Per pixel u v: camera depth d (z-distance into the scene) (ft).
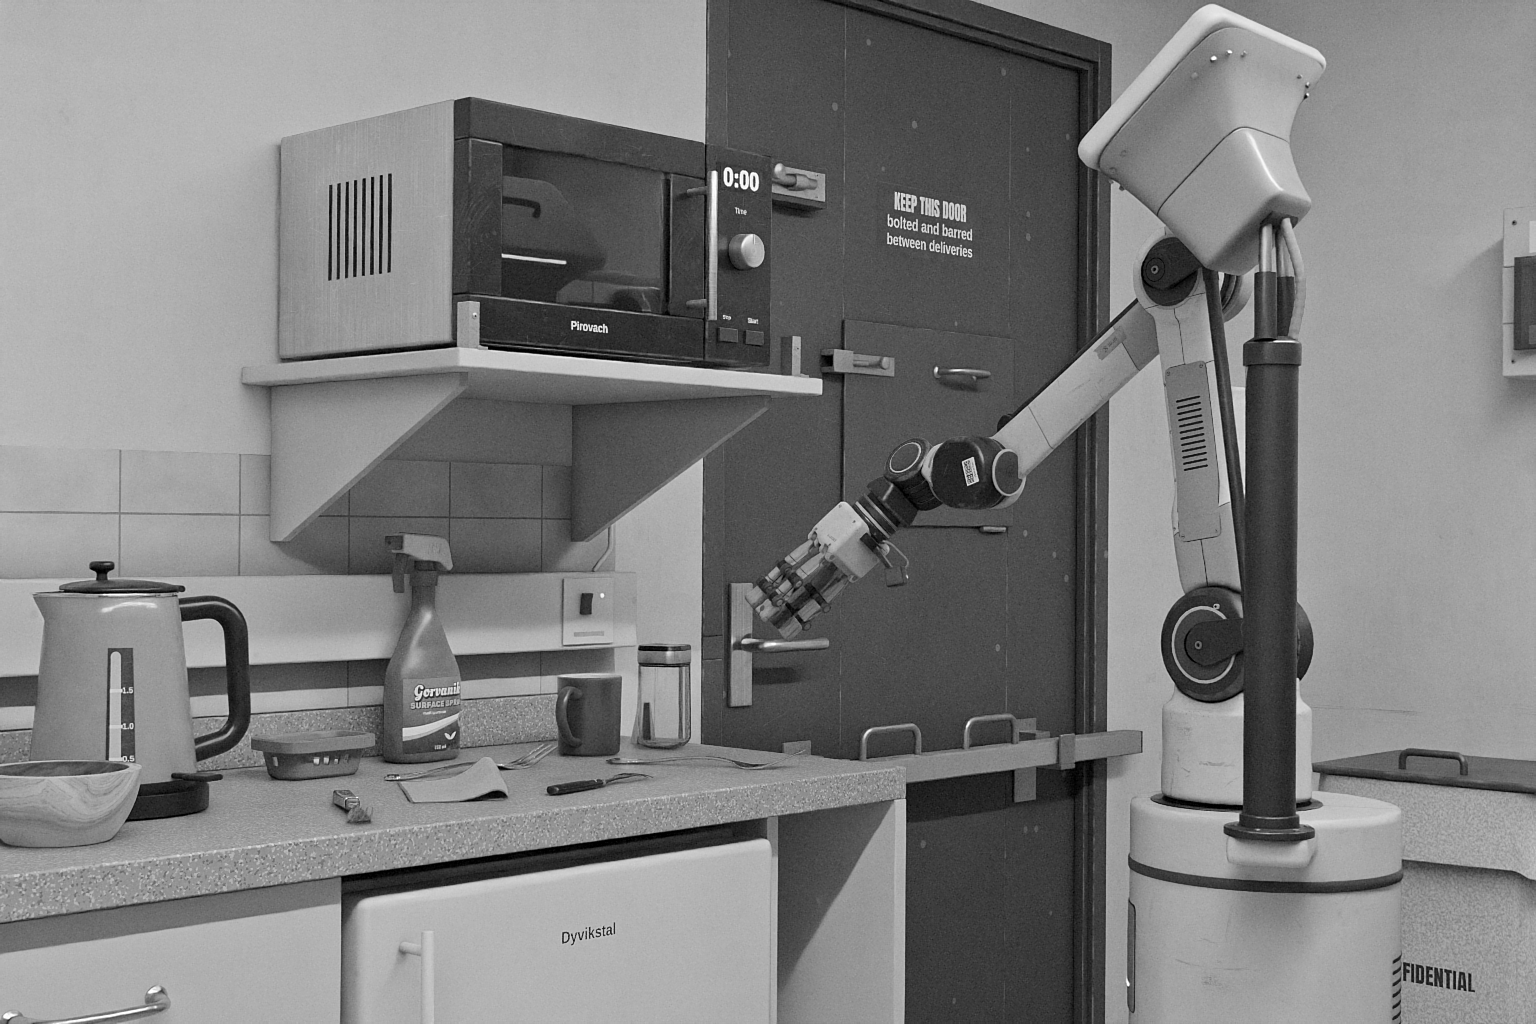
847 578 8.685
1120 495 12.018
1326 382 11.868
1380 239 11.643
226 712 7.721
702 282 7.860
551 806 6.742
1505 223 10.785
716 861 7.282
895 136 10.698
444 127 7.151
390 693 7.917
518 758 8.142
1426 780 10.246
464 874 6.740
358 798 6.537
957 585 11.079
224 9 7.734
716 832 7.584
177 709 6.516
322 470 7.615
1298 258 6.732
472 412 8.583
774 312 10.043
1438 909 10.276
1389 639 11.585
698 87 9.528
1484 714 11.197
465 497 8.529
